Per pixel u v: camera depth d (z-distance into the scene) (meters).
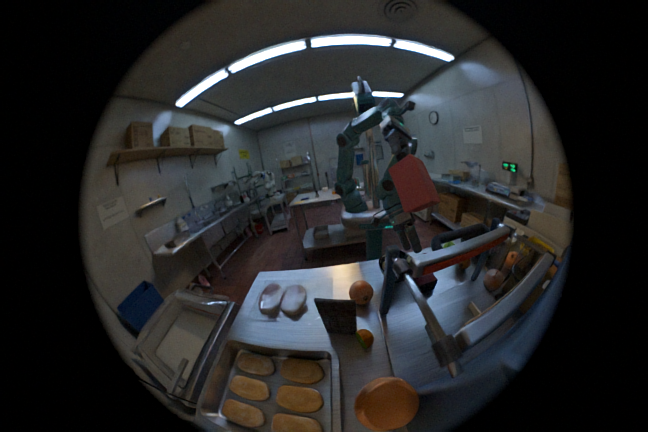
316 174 5.154
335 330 0.315
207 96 1.467
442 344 0.080
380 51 1.210
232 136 3.075
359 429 0.077
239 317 0.388
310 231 2.500
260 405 0.127
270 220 4.203
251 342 0.255
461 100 1.248
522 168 0.651
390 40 0.879
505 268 0.283
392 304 0.377
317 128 4.514
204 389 0.101
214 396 0.104
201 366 0.200
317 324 0.362
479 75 0.656
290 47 1.031
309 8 0.449
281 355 0.260
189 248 1.691
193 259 1.728
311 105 3.378
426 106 2.178
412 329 0.262
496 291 0.239
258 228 3.282
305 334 0.332
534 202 0.516
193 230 1.731
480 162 1.374
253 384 0.169
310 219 3.720
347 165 0.735
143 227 0.910
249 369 0.207
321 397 0.155
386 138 0.386
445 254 0.192
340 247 2.306
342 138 0.615
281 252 2.431
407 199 0.304
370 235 1.198
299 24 0.672
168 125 1.158
